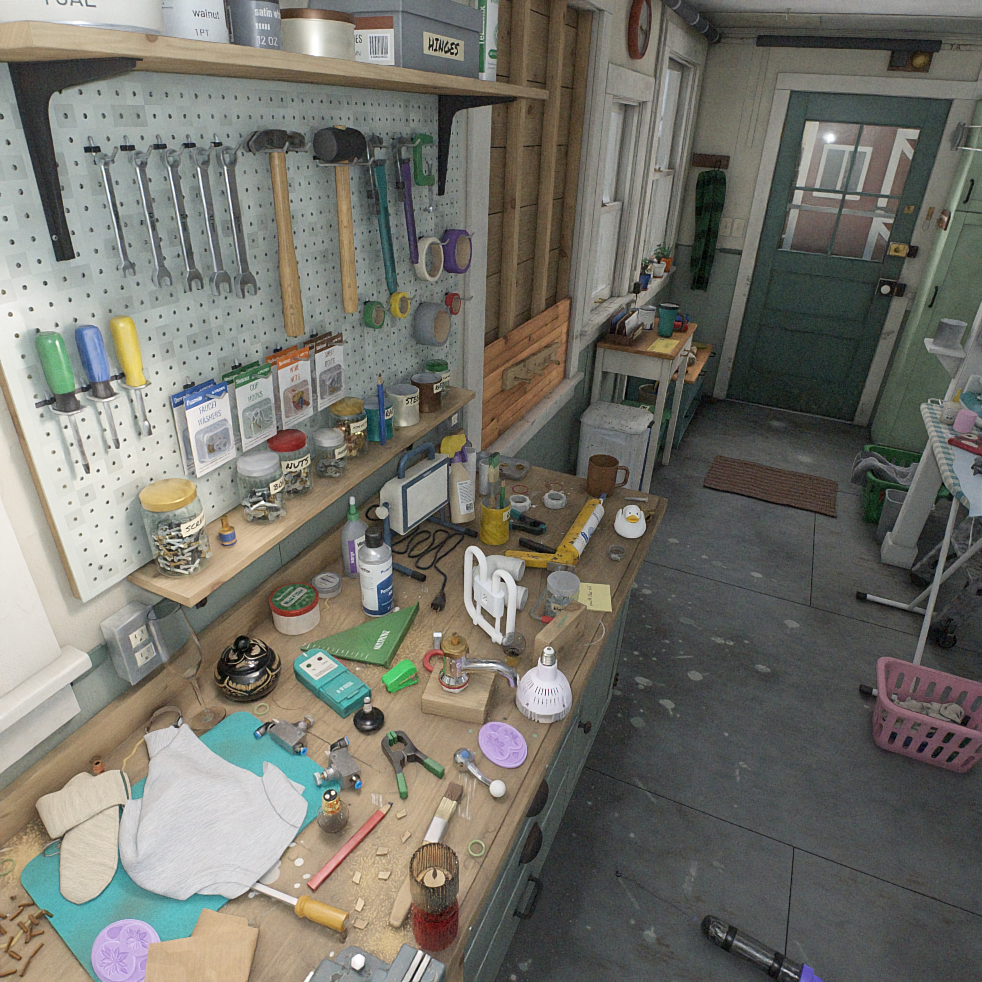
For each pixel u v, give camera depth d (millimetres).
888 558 3120
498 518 1538
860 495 3728
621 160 3130
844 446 4307
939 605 2869
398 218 1399
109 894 831
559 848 1849
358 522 1399
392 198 1361
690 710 2309
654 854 1841
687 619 2738
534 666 1225
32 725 890
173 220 901
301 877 870
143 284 883
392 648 1228
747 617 2761
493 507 1556
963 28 3333
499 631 1276
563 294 2689
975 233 3529
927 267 3924
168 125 856
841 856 1845
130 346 853
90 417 859
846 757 2148
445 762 1040
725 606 2820
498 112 1868
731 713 2302
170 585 975
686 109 3963
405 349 1557
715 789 2032
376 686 1174
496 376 2172
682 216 4528
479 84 1159
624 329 3130
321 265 1210
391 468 1680
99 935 781
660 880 1775
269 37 803
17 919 800
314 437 1243
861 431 4539
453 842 923
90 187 782
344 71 839
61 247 765
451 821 952
